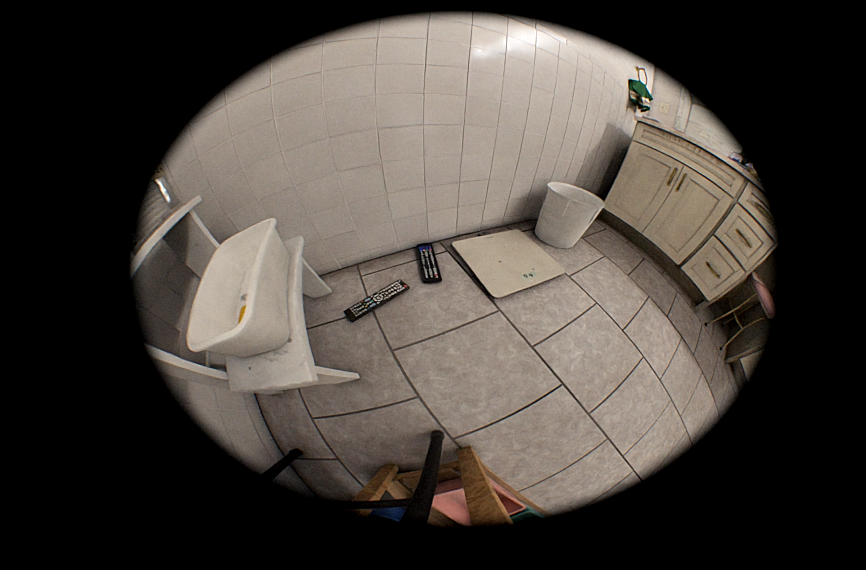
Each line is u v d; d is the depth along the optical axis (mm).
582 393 334
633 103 310
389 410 312
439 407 329
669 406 197
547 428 270
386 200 490
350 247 564
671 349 372
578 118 417
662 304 530
